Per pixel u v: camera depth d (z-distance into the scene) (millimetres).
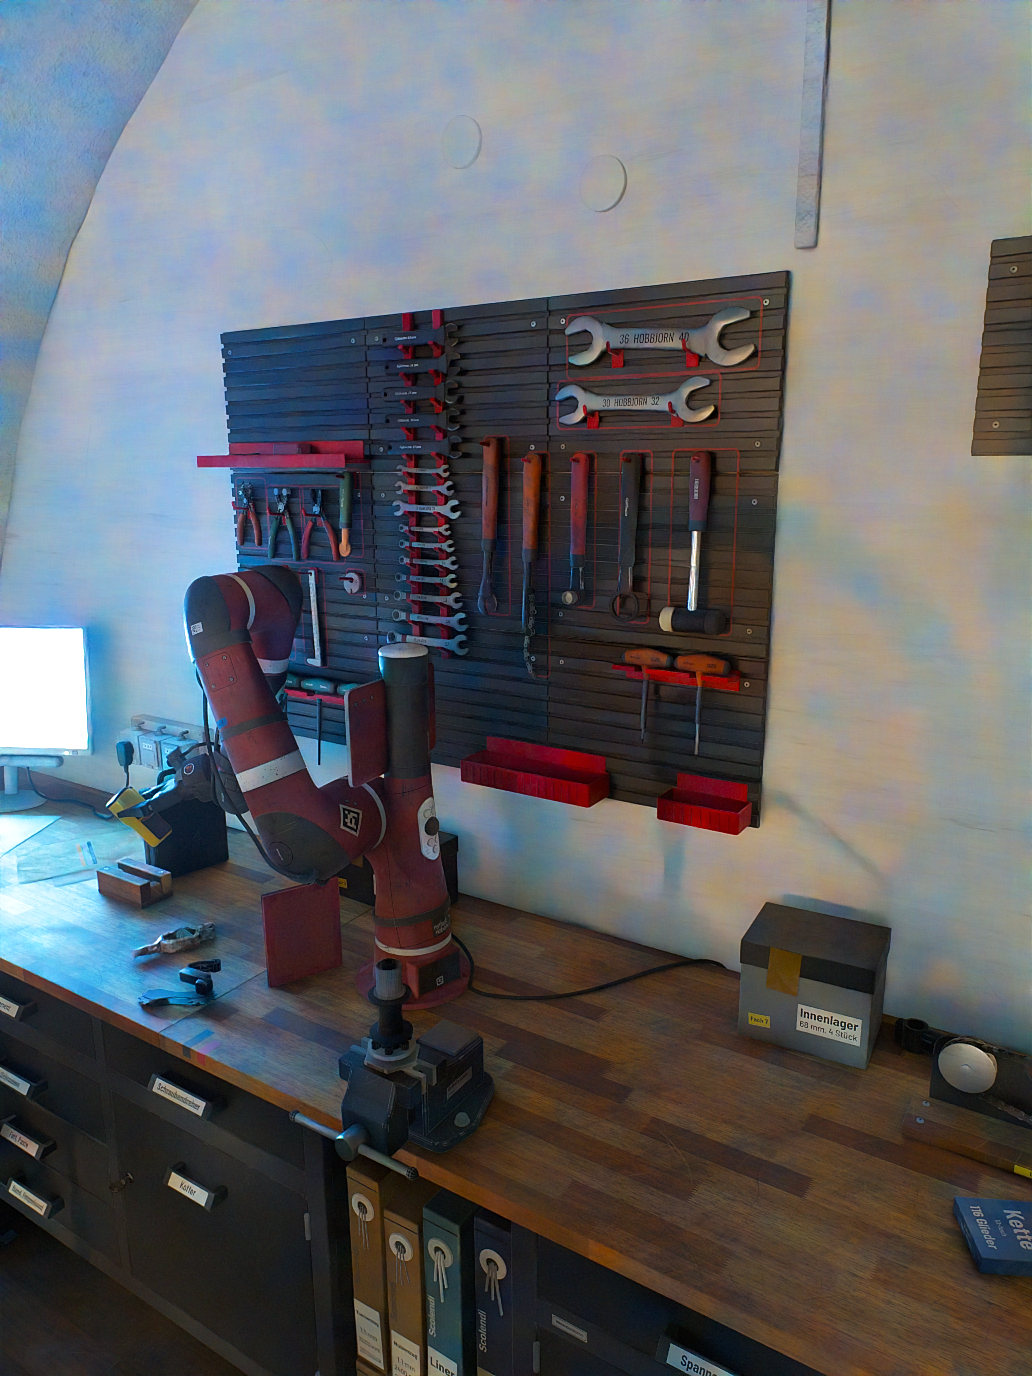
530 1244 1263
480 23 1691
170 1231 1760
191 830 2184
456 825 2093
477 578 1896
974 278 1364
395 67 1802
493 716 1942
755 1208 1209
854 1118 1371
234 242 2107
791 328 1510
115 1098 1772
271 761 1494
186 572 2407
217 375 2212
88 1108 1834
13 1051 1955
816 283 1477
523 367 1757
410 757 1615
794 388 1526
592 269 1670
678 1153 1305
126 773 2544
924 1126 1327
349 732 1537
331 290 1987
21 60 1951
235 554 2298
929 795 1540
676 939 1848
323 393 2015
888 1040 1552
